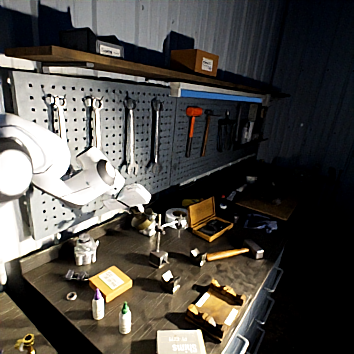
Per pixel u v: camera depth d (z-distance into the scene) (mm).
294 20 2575
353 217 2678
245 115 2298
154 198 1588
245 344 894
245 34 1975
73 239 1075
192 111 1467
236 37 1869
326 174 2732
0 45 734
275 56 2565
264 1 2089
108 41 798
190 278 980
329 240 2856
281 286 2250
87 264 1009
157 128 1259
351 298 2178
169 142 1449
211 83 1232
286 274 2396
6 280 934
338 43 2409
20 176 388
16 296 998
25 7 758
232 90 1508
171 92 1115
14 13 740
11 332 753
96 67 846
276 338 1750
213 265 1067
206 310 825
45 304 978
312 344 1728
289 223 1499
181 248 1167
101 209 1160
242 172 2471
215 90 1340
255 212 1609
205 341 733
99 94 981
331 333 1825
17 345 670
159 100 1220
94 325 753
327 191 2768
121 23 1043
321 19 2440
